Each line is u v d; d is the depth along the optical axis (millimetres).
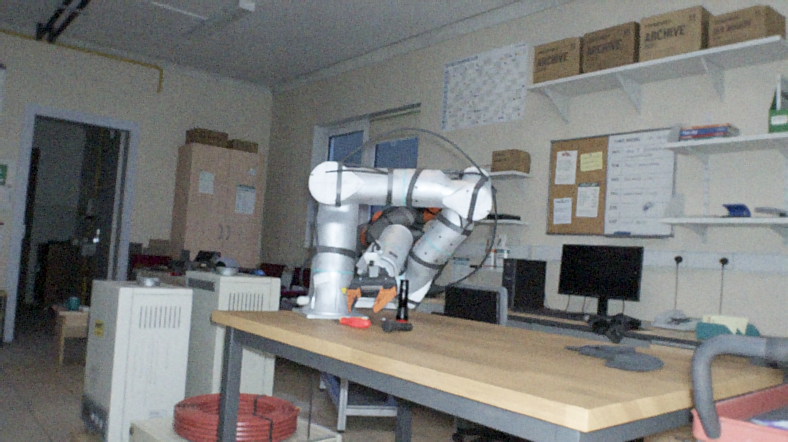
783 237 2925
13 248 5456
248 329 1555
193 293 2876
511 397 907
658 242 3448
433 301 4086
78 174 8862
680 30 3154
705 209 3248
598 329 2833
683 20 3146
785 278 2928
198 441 2060
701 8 3087
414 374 1072
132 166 6133
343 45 5506
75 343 5641
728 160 3190
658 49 3237
